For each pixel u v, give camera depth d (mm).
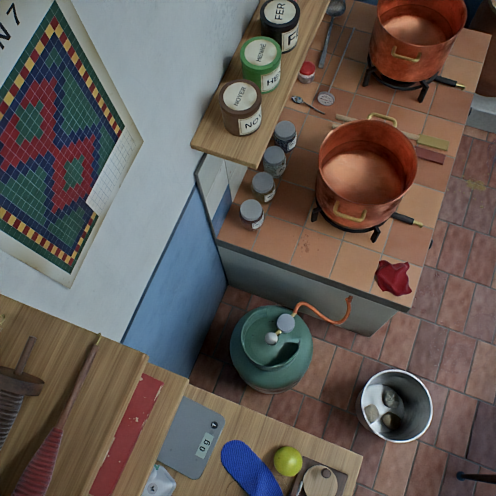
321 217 1686
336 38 1936
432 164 1731
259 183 1623
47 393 593
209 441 1279
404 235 1648
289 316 1674
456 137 1761
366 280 1604
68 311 879
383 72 1728
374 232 1587
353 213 1453
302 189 1725
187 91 1051
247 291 2209
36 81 598
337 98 1843
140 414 867
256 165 1136
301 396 2068
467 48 1887
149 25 809
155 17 818
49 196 703
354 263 1625
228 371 2119
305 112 1830
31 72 585
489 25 2000
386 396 2004
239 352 1733
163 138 1016
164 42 878
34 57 581
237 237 1679
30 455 570
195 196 1351
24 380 553
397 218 1647
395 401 1990
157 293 1324
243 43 1252
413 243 1637
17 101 579
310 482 1220
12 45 543
